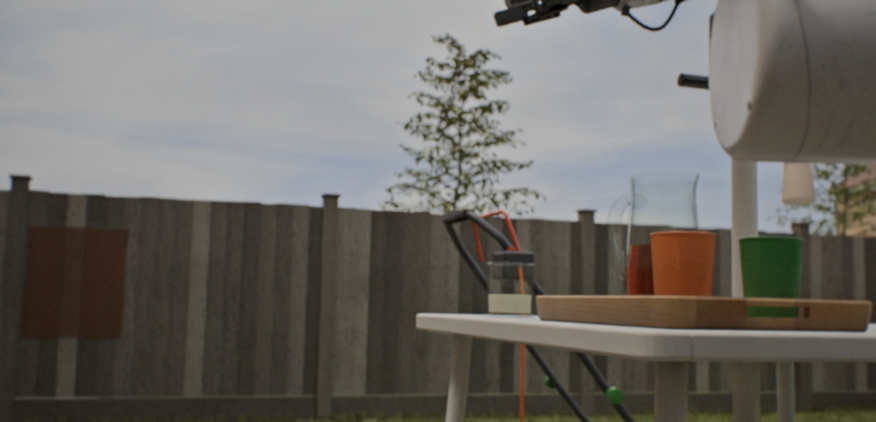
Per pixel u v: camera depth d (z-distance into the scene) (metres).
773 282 1.004
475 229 2.434
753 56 0.584
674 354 0.807
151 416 5.038
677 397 0.863
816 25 0.562
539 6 1.249
